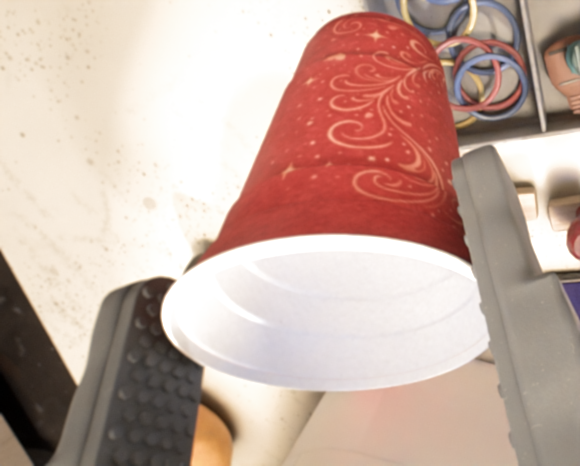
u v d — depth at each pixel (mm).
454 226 133
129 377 115
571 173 411
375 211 116
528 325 96
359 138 134
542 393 88
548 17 368
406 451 363
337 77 152
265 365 150
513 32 372
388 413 387
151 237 439
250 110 400
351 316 170
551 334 94
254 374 147
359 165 126
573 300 434
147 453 113
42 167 420
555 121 388
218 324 138
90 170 420
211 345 136
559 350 92
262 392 491
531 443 85
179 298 116
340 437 358
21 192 428
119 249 443
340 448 350
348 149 131
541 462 82
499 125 394
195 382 132
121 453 106
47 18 381
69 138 411
